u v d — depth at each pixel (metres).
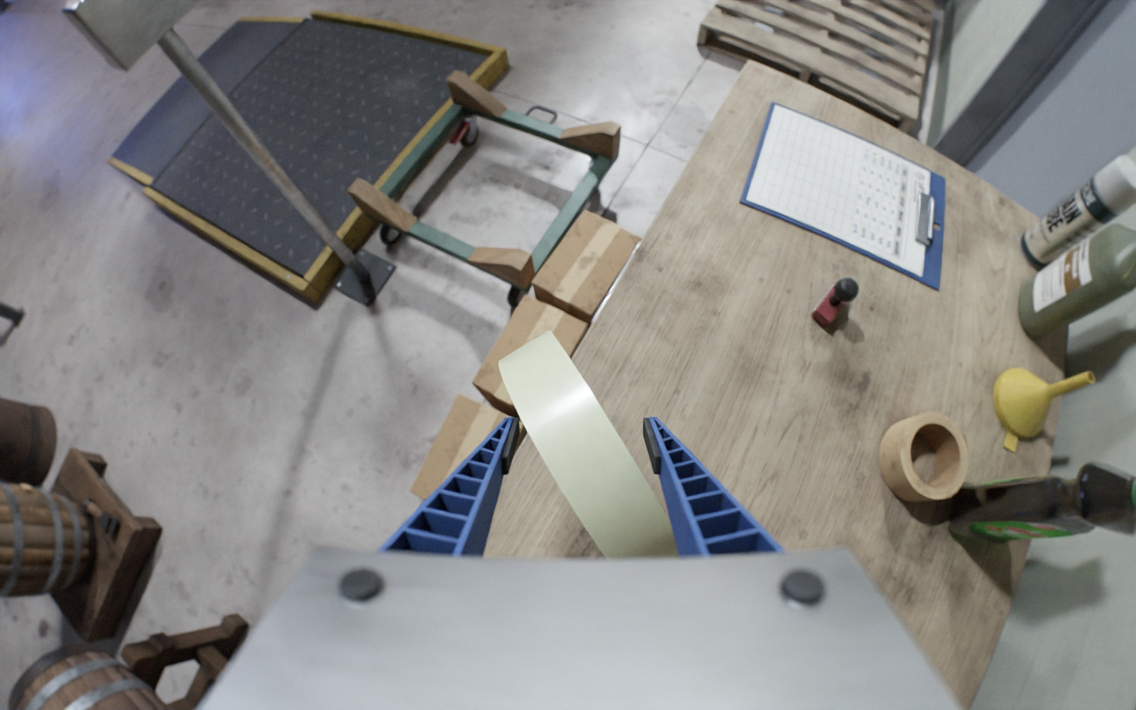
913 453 0.530
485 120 1.839
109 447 1.551
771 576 0.061
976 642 0.456
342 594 0.058
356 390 1.550
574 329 1.229
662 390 0.572
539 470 0.555
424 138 1.612
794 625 0.052
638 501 0.155
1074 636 0.364
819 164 0.648
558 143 1.601
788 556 0.065
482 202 1.722
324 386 1.561
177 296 1.715
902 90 1.819
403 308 1.621
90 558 1.252
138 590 1.389
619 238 1.295
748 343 0.582
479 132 1.822
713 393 0.567
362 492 1.457
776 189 0.638
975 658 0.450
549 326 1.235
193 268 1.747
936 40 1.934
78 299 1.773
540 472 0.554
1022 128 1.158
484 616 0.057
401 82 1.846
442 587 0.062
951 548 0.493
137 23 0.572
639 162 1.735
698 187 0.648
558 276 1.273
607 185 1.712
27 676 0.665
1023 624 0.451
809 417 0.552
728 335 0.586
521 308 1.253
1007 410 0.517
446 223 1.706
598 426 0.157
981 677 0.442
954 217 0.619
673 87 1.843
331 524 1.433
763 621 0.054
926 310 0.580
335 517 1.439
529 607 0.058
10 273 1.895
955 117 1.445
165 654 0.995
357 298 1.635
